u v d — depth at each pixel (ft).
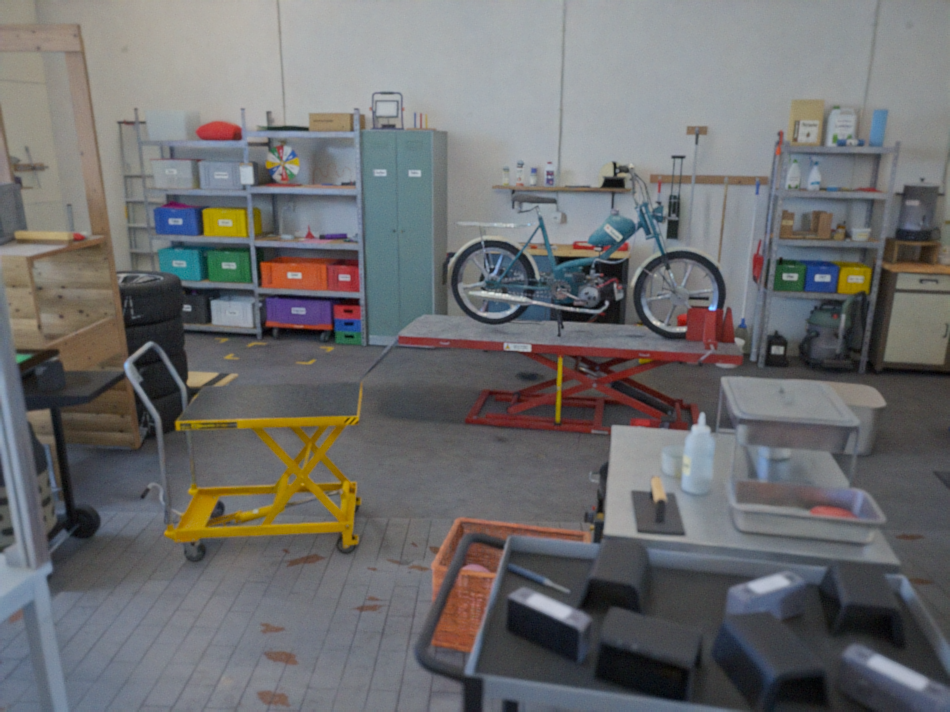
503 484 12.865
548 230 21.341
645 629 4.221
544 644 4.448
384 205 20.388
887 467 13.691
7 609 5.080
